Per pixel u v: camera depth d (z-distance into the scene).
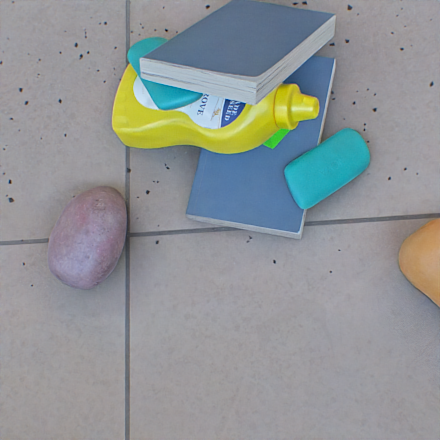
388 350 0.693
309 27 0.715
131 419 0.707
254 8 0.759
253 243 0.734
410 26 0.769
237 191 0.727
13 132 0.797
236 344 0.712
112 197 0.714
